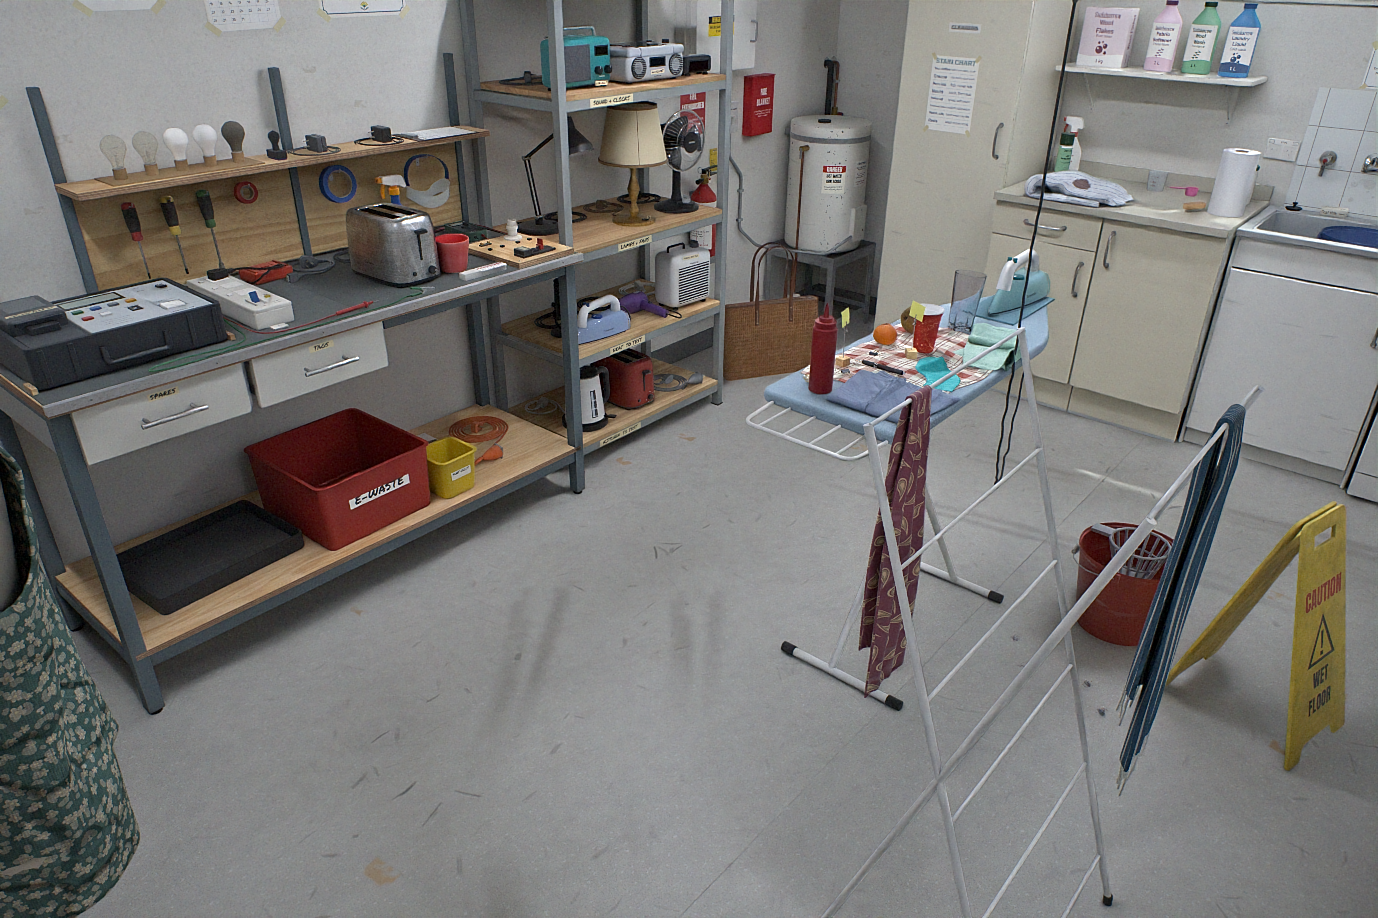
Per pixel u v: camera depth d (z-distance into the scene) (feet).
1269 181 12.626
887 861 6.947
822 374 7.101
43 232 8.069
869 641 5.336
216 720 8.121
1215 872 6.897
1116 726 8.185
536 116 11.635
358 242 9.131
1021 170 13.562
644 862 6.914
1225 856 7.020
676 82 11.094
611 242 11.106
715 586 9.906
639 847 7.029
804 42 15.226
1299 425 11.871
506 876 6.797
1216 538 10.833
